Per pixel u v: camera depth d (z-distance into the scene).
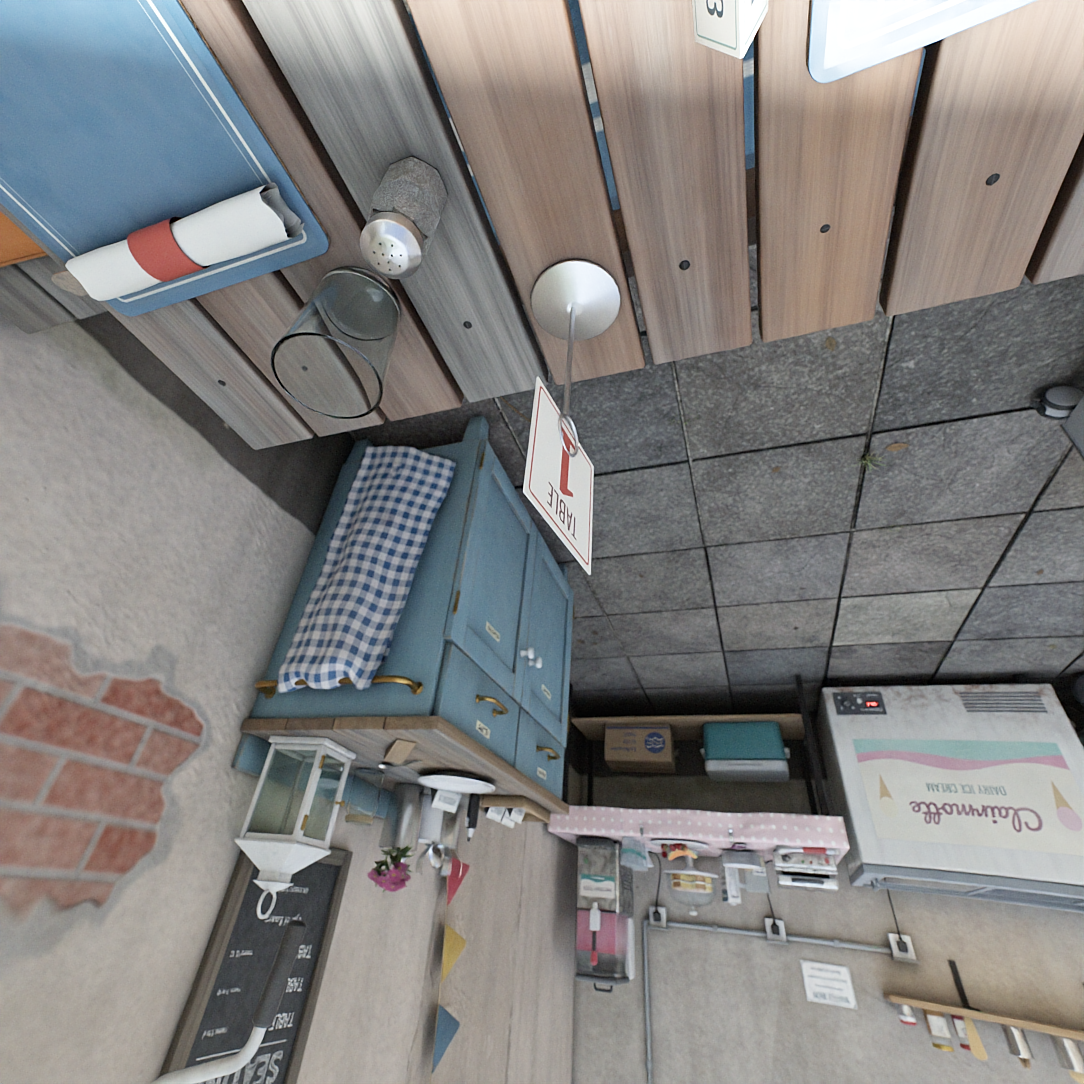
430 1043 1.697
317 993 1.286
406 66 0.324
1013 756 2.404
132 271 0.413
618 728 3.169
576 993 2.914
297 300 0.462
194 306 0.471
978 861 2.256
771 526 1.869
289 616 1.353
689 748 3.407
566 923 2.935
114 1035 0.921
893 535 1.851
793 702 3.176
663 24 0.300
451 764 1.269
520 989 2.320
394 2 0.305
